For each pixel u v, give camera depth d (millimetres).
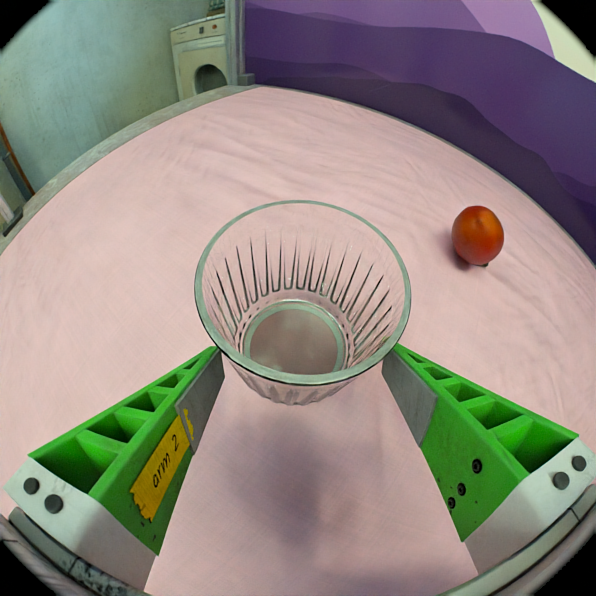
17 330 146
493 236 158
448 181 304
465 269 214
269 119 369
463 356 167
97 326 162
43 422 111
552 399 140
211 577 76
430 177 301
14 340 140
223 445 131
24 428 100
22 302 163
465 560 73
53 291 175
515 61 162
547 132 223
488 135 335
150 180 264
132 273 190
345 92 460
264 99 446
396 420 143
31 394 119
